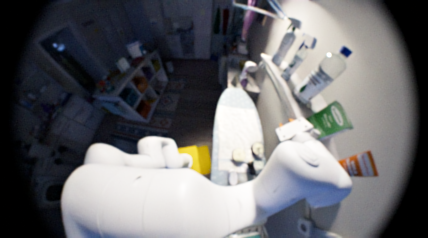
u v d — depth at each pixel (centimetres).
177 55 260.7
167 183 5.8
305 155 7.0
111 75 84.1
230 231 6.7
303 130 16.4
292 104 27.4
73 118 69.4
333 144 19.8
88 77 156.5
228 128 63.0
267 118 77.0
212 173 47.5
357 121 12.7
